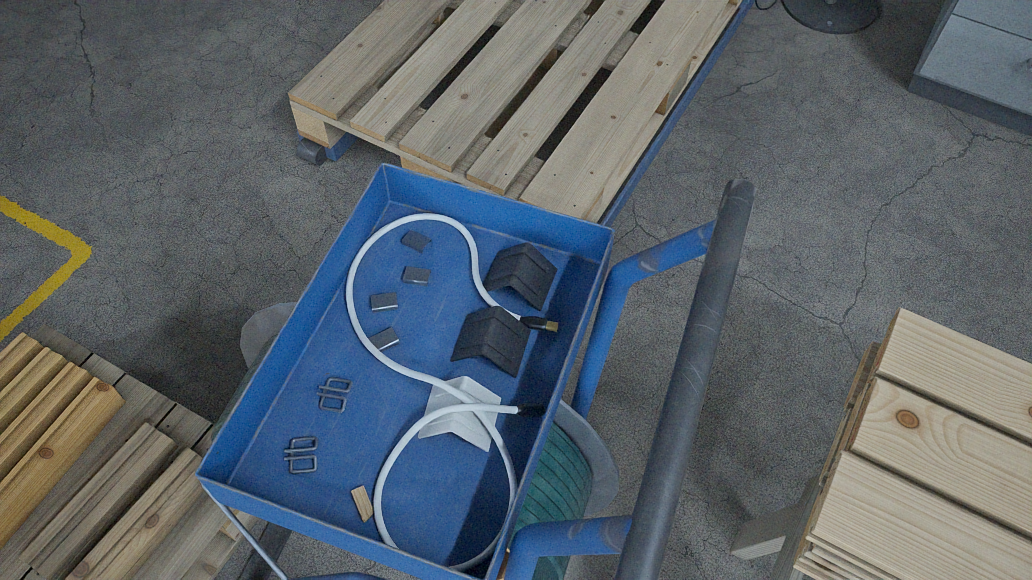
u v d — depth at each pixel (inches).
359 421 32.85
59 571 56.22
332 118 78.77
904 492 30.11
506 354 33.73
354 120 77.54
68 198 82.66
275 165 85.64
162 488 58.85
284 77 92.89
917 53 97.37
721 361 73.95
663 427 25.05
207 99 90.72
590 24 85.85
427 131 76.95
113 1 99.51
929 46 86.40
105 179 84.12
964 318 77.01
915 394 32.82
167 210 82.08
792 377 73.20
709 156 87.61
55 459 59.47
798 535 53.46
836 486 30.18
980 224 83.27
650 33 85.26
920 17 101.03
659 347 74.61
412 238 37.58
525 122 77.86
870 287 78.73
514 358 34.16
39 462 58.66
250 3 99.84
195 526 59.14
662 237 81.52
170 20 97.82
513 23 85.68
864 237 82.04
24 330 74.20
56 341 67.21
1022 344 75.59
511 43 83.96
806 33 98.94
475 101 79.26
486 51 83.22
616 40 84.55
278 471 31.64
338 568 63.26
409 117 79.10
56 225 80.77
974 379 32.75
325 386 33.37
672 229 82.09
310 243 80.21
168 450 61.07
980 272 79.97
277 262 78.89
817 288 78.54
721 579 63.41
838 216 83.46
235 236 80.48
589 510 51.82
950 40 84.07
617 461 68.52
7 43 95.02
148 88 91.47
